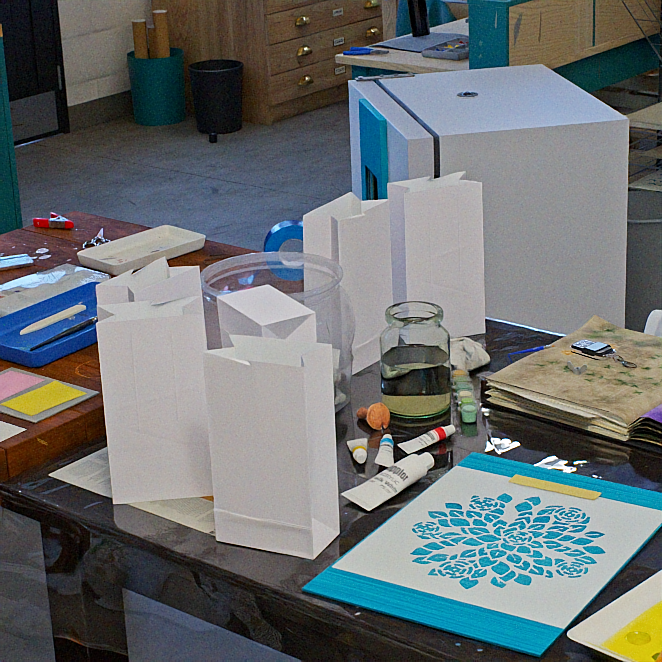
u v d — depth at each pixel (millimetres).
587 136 3843
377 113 4010
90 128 7450
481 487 2231
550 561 2037
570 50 4820
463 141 3789
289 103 7484
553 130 3822
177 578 2194
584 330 2658
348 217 2674
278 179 6548
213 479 2099
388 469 2246
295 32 7347
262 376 2011
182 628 3419
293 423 2018
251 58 7314
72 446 2448
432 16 6030
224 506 2105
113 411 2191
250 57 7316
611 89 6010
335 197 6284
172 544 2128
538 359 2551
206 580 2089
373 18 7749
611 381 2460
